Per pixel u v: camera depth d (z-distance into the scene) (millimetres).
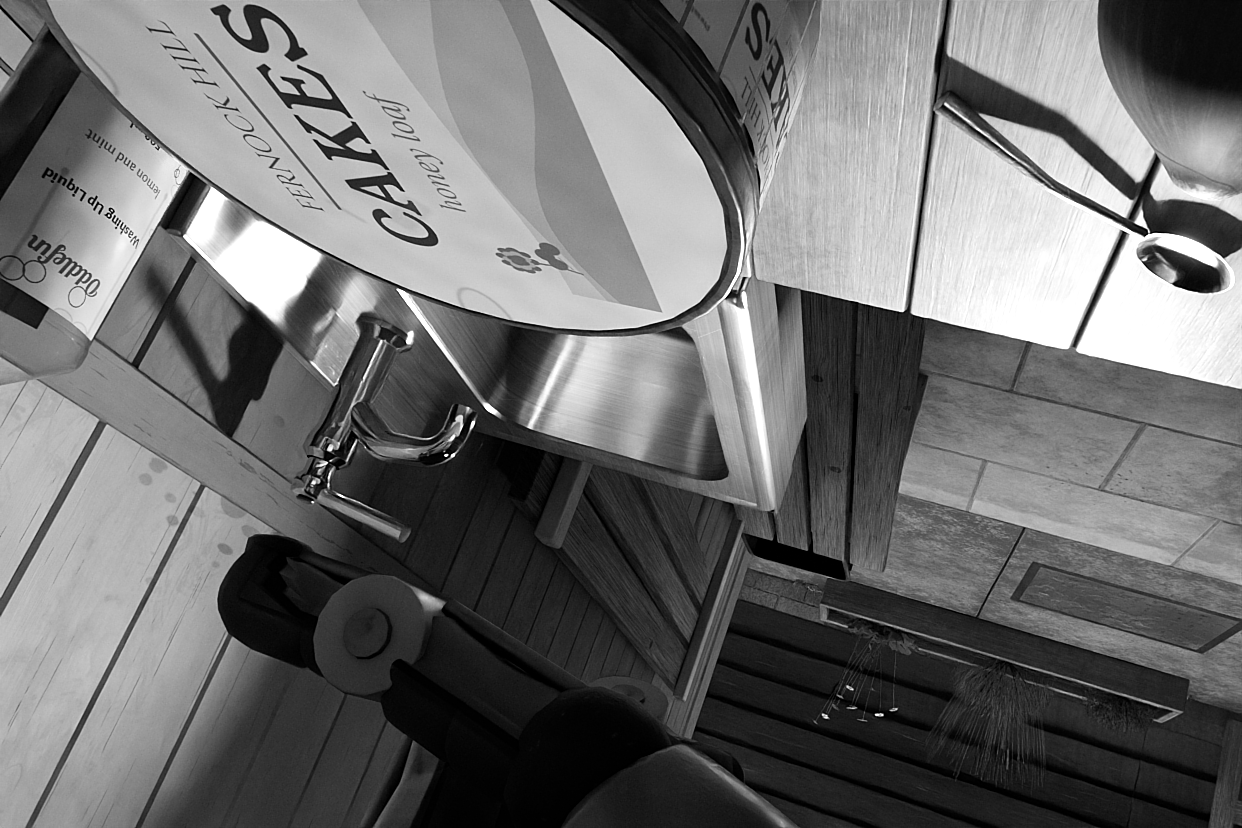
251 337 797
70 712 721
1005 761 4429
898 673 4628
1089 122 355
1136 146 357
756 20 299
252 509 842
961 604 4262
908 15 338
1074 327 471
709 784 87
